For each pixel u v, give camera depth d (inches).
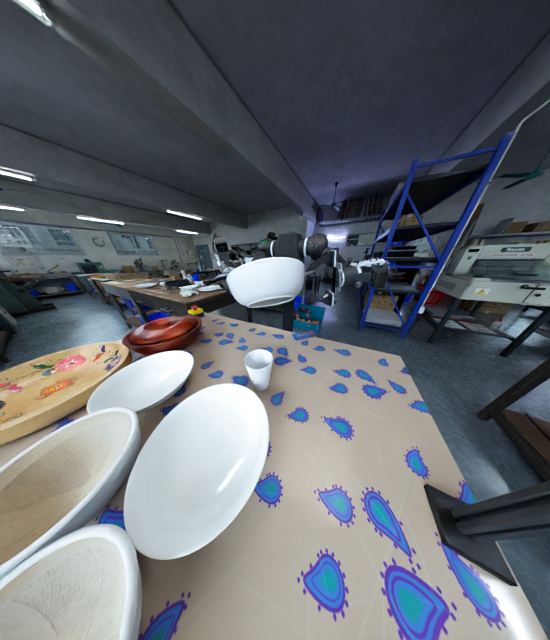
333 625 5.38
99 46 36.86
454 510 7.35
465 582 6.04
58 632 5.08
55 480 8.54
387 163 122.31
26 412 12.78
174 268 339.42
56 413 11.63
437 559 6.53
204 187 156.60
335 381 16.27
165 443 9.87
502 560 6.24
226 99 64.39
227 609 5.67
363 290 186.64
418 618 5.45
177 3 43.15
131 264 271.03
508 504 5.56
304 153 108.83
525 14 46.38
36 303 132.34
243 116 73.86
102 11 33.95
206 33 49.20
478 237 160.73
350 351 21.34
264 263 11.88
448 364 57.94
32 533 6.90
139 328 20.24
